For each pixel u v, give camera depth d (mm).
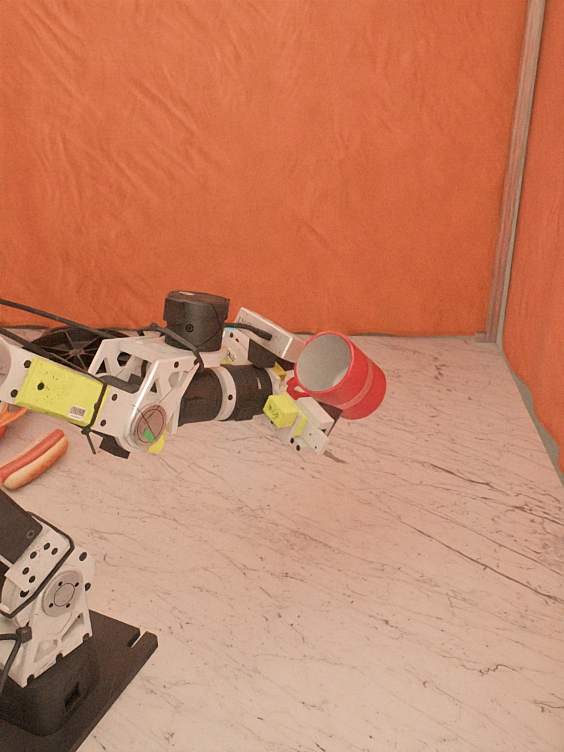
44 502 1008
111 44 1290
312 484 1042
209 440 1147
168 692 731
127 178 1394
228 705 717
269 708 714
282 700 722
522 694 727
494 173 1348
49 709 665
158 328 710
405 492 1024
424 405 1242
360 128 1324
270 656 770
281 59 1282
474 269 1433
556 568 887
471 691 730
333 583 866
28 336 1504
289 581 869
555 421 1137
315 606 833
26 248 1479
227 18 1265
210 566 893
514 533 945
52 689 660
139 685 739
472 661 763
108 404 639
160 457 1105
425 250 1420
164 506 999
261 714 708
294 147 1352
